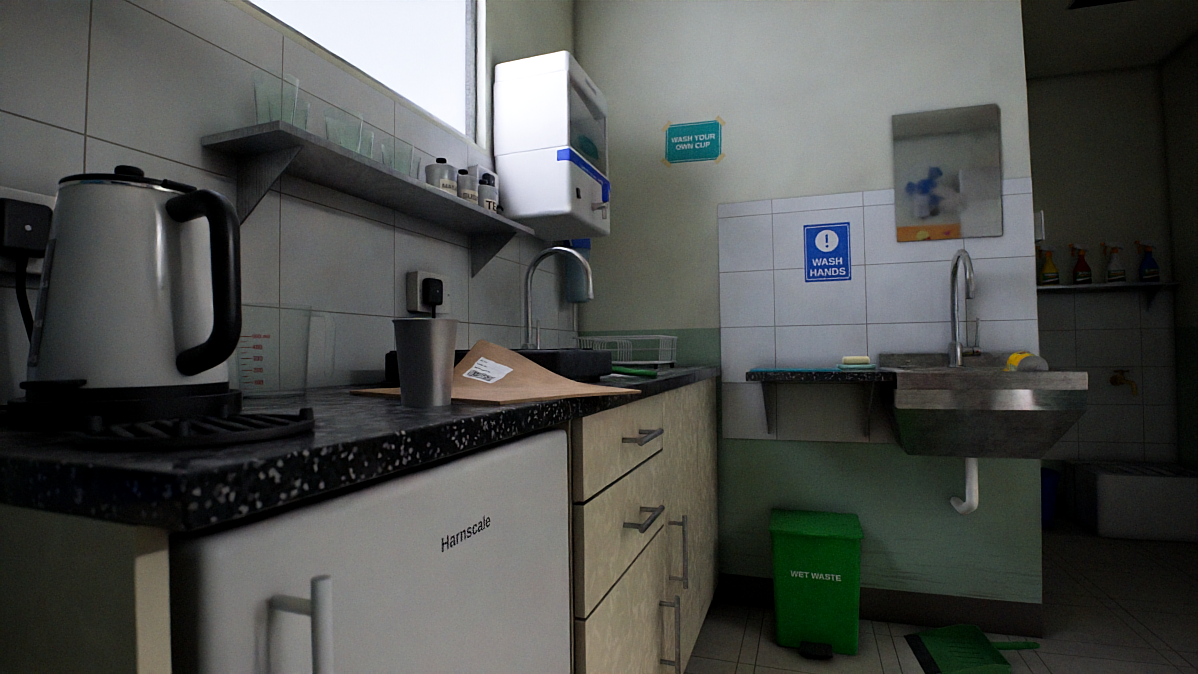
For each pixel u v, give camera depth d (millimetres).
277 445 371
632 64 2255
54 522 318
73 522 312
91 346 470
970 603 1837
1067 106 3093
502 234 1543
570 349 1108
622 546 1016
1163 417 2920
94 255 479
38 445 372
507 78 1684
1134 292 2974
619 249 2259
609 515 953
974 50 1863
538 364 989
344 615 420
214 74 879
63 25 687
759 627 1906
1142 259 2968
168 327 504
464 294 1539
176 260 517
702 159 2155
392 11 1358
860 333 1961
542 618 734
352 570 429
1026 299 1799
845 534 1713
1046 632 1802
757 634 1859
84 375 466
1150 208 2959
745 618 1974
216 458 324
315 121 1070
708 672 1641
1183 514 2569
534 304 1937
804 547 1750
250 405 676
